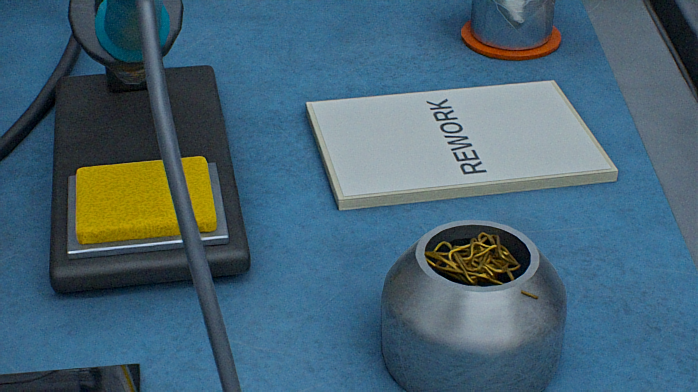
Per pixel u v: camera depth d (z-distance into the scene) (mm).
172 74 612
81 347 460
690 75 713
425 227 528
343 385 444
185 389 441
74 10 472
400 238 521
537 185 552
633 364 454
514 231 445
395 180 548
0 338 464
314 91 631
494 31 661
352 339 465
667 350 460
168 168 308
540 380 435
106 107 583
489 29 663
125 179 509
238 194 527
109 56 472
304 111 613
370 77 644
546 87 623
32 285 492
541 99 612
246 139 590
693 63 705
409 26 697
